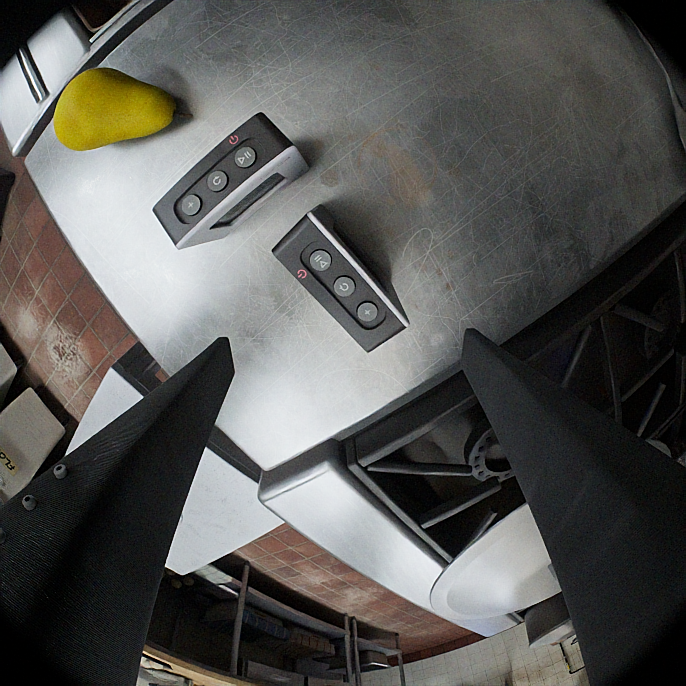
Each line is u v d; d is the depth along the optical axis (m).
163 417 0.062
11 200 0.907
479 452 0.378
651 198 0.220
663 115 0.176
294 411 0.296
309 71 0.186
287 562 1.862
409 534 0.381
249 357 0.274
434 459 0.462
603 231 0.237
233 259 0.241
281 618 1.870
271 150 0.143
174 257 0.237
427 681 2.568
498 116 0.201
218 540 0.522
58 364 1.253
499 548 0.203
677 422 0.352
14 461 0.899
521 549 0.199
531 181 0.222
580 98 0.187
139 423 0.057
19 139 0.171
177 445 0.066
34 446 1.046
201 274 0.244
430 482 0.481
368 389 0.290
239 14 0.159
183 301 0.252
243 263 0.243
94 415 0.407
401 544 0.385
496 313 0.267
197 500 0.476
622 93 0.176
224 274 0.245
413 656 3.000
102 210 0.216
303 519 0.354
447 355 0.280
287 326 0.264
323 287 0.173
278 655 2.087
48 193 0.201
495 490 0.352
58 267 1.072
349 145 0.212
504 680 2.077
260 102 0.195
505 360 0.080
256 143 0.144
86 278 1.105
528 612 0.526
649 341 0.328
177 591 1.728
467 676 2.382
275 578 1.959
